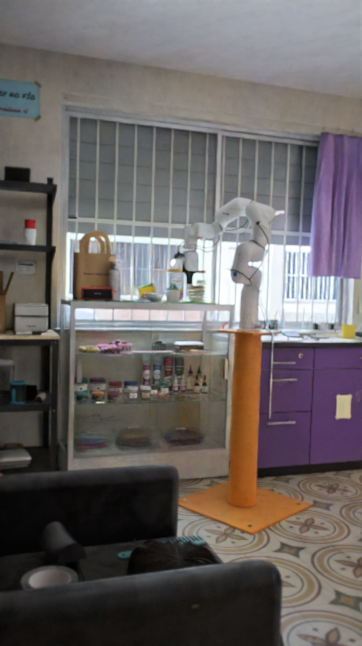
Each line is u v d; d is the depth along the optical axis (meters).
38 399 2.995
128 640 0.872
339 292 4.033
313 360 3.262
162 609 0.886
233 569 0.948
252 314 2.739
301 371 3.242
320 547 2.396
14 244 2.967
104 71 3.343
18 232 3.254
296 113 3.743
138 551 1.185
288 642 1.740
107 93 3.357
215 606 0.914
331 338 3.514
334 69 3.390
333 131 3.837
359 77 3.503
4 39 3.111
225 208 2.819
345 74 3.462
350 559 2.296
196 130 3.605
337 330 3.831
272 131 3.759
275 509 2.764
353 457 3.390
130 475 1.437
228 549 2.351
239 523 2.586
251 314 2.738
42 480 1.372
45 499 1.369
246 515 2.680
